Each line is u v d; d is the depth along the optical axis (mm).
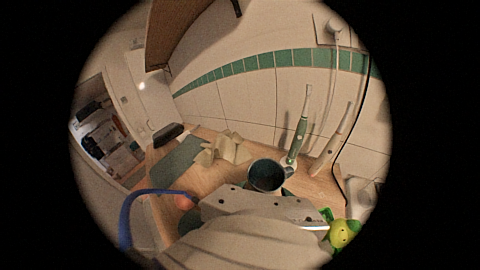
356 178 100
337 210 71
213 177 275
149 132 910
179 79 506
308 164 218
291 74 160
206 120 564
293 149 191
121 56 314
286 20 77
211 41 220
